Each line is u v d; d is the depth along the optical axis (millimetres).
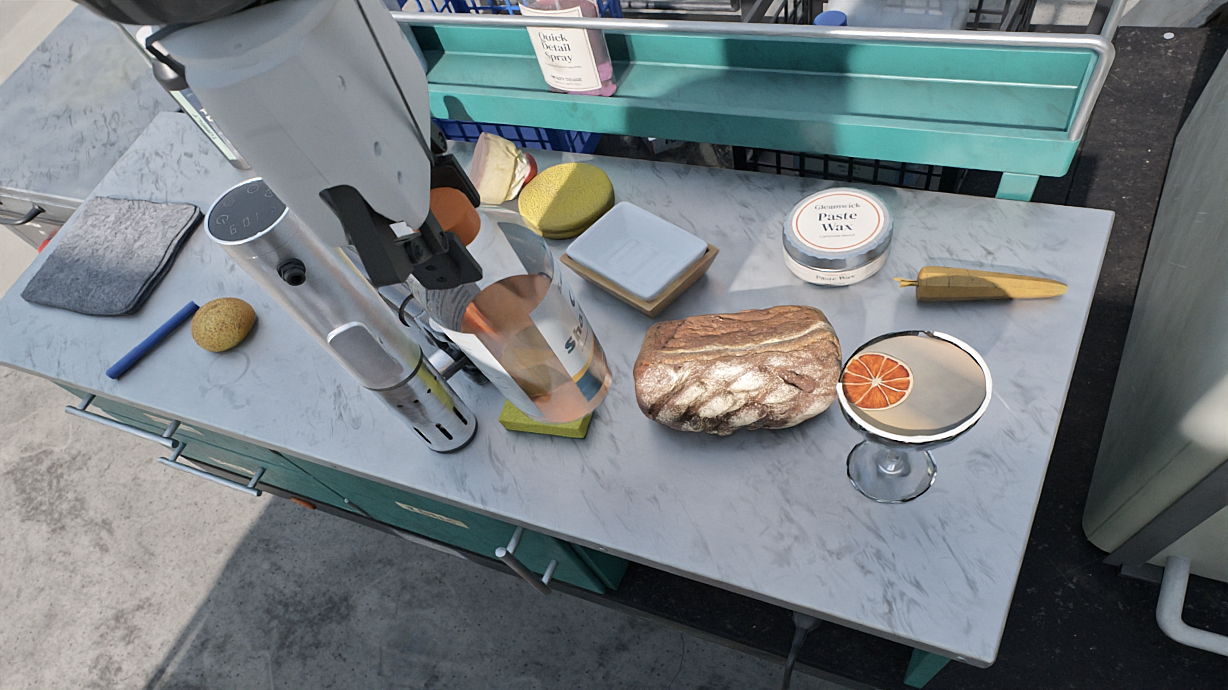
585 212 837
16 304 1039
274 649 1723
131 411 1108
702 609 1020
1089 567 933
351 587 1747
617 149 1439
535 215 852
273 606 1773
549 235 855
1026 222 732
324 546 1813
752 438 698
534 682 1554
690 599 1030
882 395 533
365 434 802
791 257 746
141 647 1806
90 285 992
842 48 796
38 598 1942
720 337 664
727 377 643
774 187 822
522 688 1554
